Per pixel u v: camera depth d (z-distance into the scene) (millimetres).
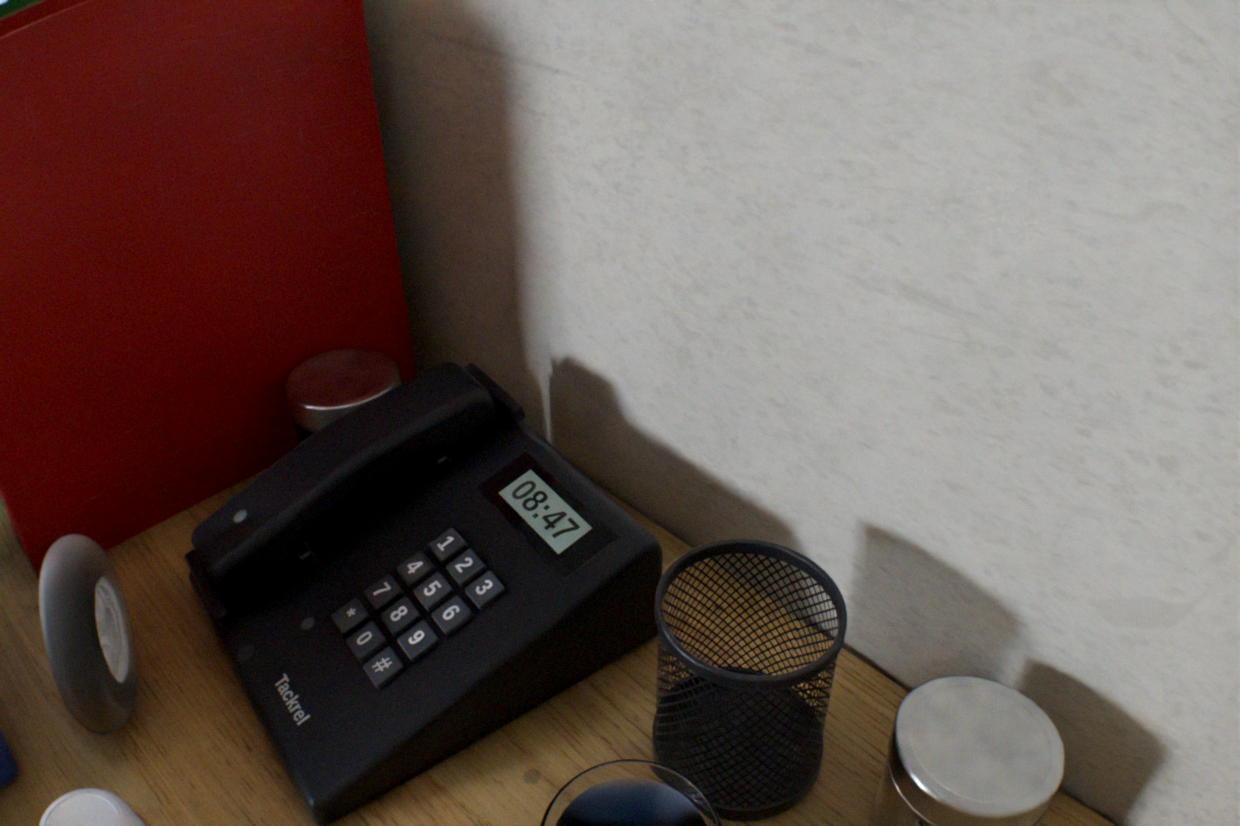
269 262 592
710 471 552
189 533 600
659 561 494
